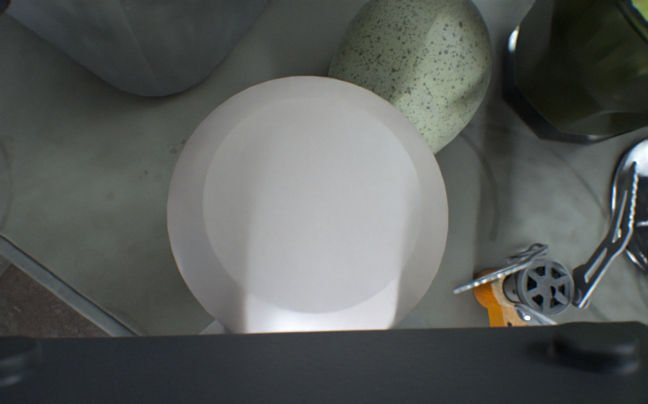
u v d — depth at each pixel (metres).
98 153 0.200
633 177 0.150
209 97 0.211
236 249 0.090
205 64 0.198
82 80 0.206
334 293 0.091
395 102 0.164
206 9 0.169
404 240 0.094
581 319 0.208
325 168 0.096
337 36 0.225
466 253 0.209
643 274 0.216
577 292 0.164
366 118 0.099
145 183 0.200
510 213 0.215
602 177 0.224
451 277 0.206
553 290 0.165
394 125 0.101
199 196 0.092
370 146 0.098
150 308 0.190
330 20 0.226
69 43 0.181
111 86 0.207
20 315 1.006
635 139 0.231
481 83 0.173
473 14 0.172
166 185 0.201
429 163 0.102
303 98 0.098
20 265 0.189
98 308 0.189
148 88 0.195
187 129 0.207
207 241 0.090
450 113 0.169
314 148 0.096
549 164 0.222
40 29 0.191
